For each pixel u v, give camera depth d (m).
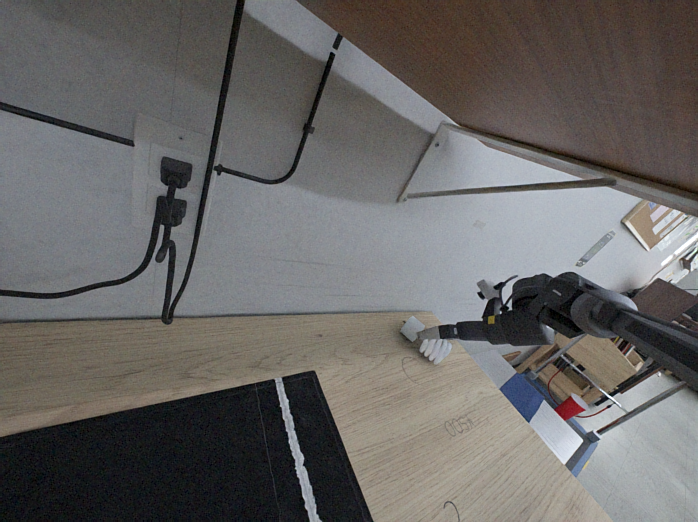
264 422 0.286
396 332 0.540
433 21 0.128
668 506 1.504
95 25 0.180
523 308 0.382
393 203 0.406
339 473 0.276
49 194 0.224
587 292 0.269
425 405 0.409
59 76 0.187
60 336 0.273
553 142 0.211
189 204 0.270
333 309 0.512
